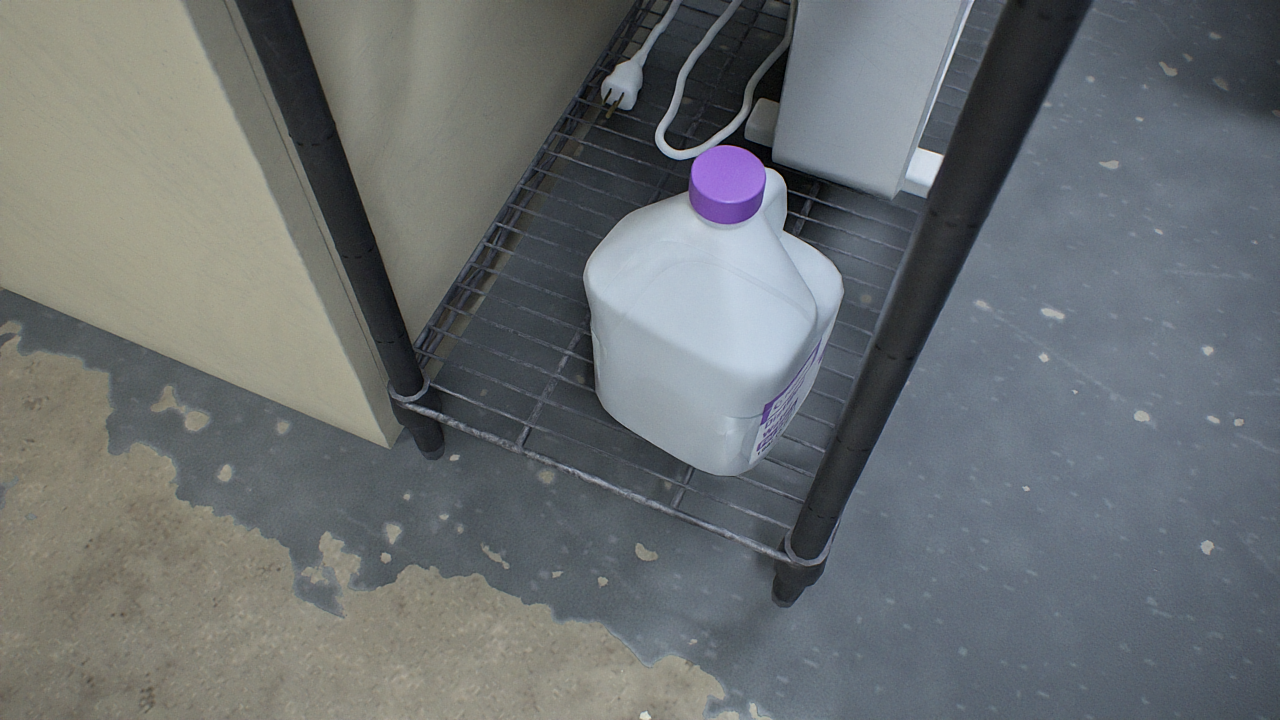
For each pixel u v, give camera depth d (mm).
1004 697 798
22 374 929
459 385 932
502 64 820
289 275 671
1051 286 1002
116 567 838
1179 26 1200
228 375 913
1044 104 1130
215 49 501
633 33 1046
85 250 789
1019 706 794
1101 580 848
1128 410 932
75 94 586
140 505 866
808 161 841
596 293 645
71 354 941
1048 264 1016
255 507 867
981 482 892
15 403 914
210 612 820
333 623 818
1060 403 934
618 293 634
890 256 1017
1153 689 803
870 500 881
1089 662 813
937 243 406
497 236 897
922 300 438
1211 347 969
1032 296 995
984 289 999
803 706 791
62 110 609
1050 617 831
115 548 846
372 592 831
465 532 859
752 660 809
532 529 862
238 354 842
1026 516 876
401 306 804
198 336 846
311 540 853
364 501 872
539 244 1016
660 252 614
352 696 789
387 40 646
